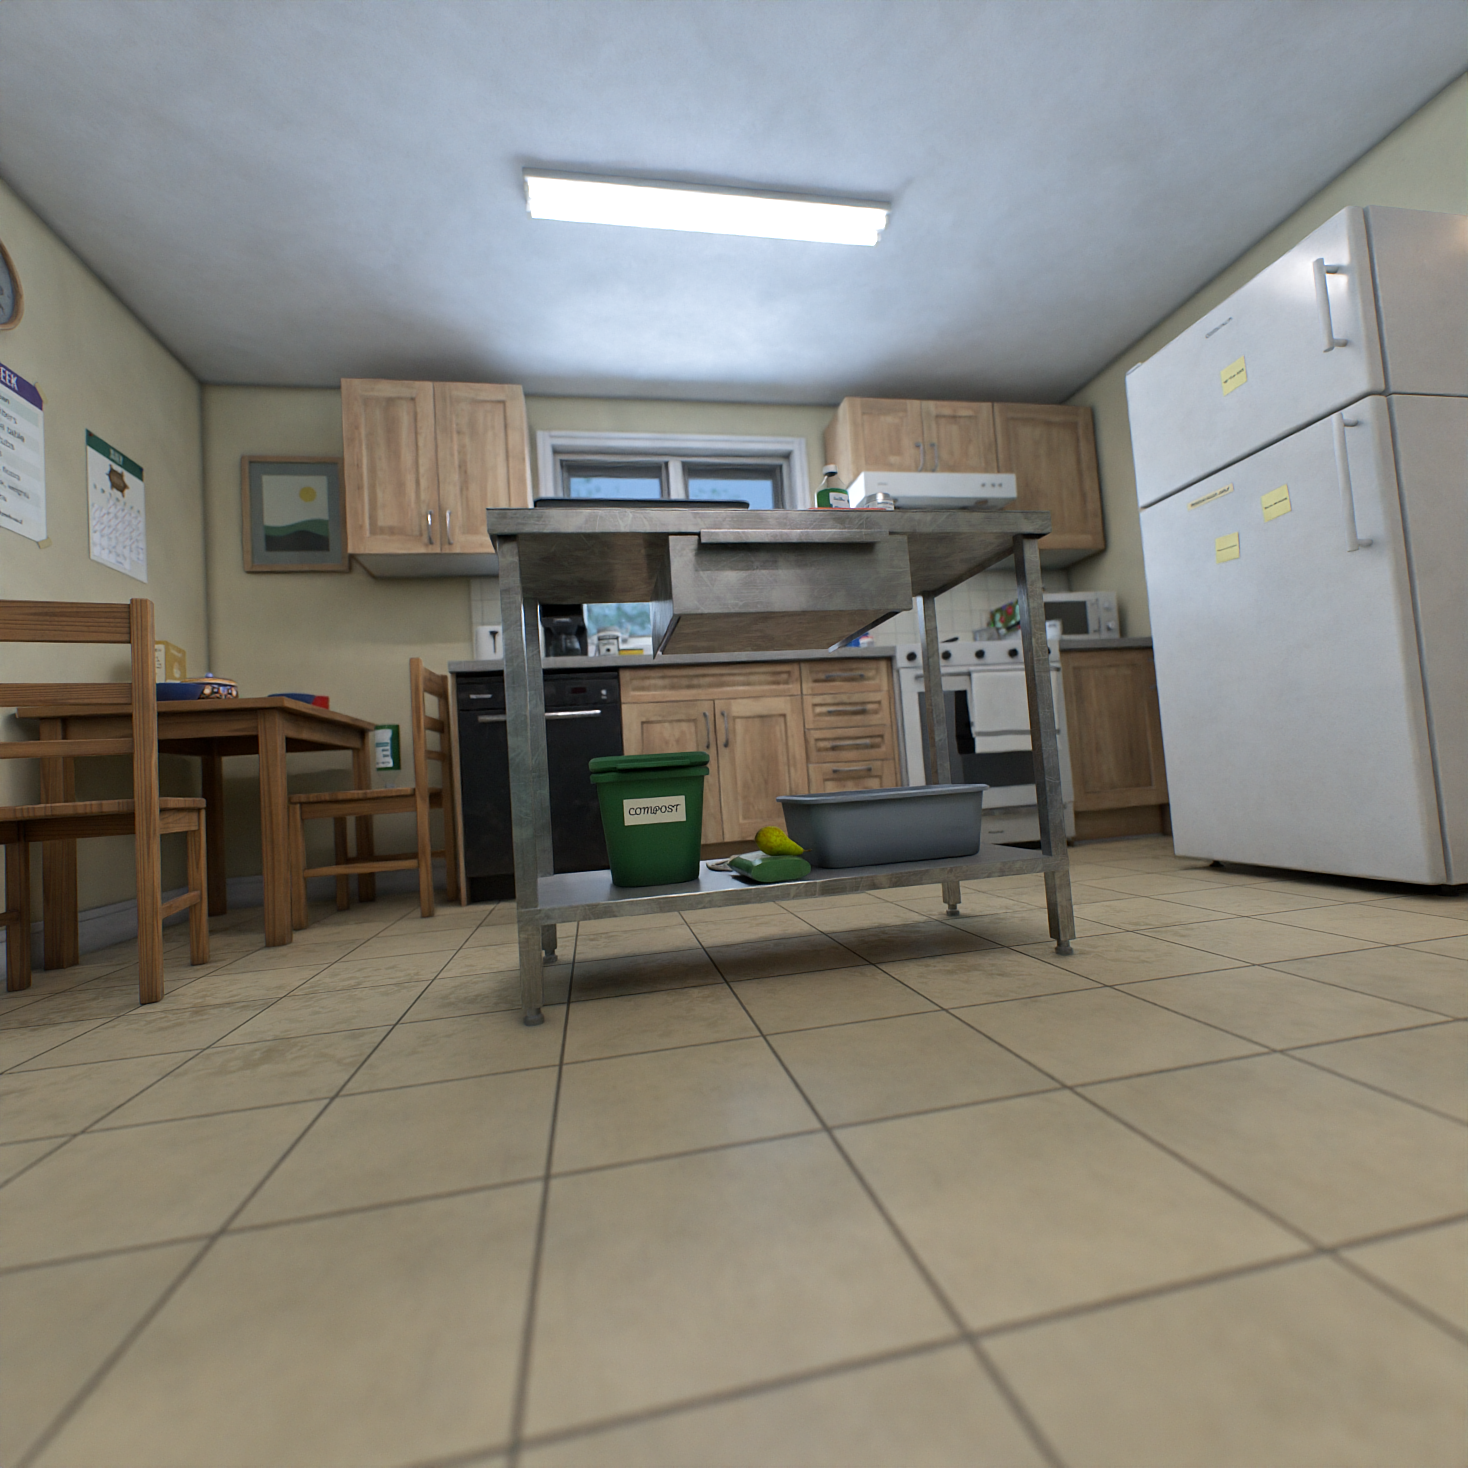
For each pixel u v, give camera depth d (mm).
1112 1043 966
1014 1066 915
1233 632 2082
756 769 2837
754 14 1754
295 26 1709
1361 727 1751
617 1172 730
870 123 2073
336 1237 653
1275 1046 920
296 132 1977
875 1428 426
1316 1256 542
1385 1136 697
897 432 3352
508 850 2624
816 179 2255
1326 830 1850
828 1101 854
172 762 2719
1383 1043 907
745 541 1273
